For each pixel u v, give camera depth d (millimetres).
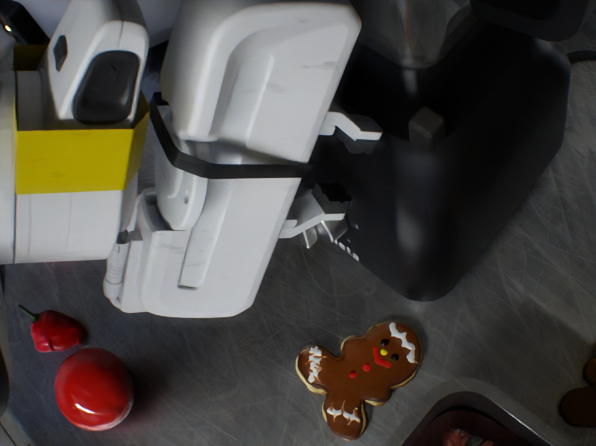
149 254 307
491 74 341
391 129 340
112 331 515
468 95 339
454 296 468
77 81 209
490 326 454
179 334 502
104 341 512
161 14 563
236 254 330
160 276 317
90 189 233
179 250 310
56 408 497
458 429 390
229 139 279
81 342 511
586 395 407
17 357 524
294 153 298
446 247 381
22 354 524
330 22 252
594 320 436
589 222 466
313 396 461
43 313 514
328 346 474
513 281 463
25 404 504
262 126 279
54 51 233
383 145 350
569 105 508
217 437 463
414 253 386
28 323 535
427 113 315
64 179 225
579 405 406
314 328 481
